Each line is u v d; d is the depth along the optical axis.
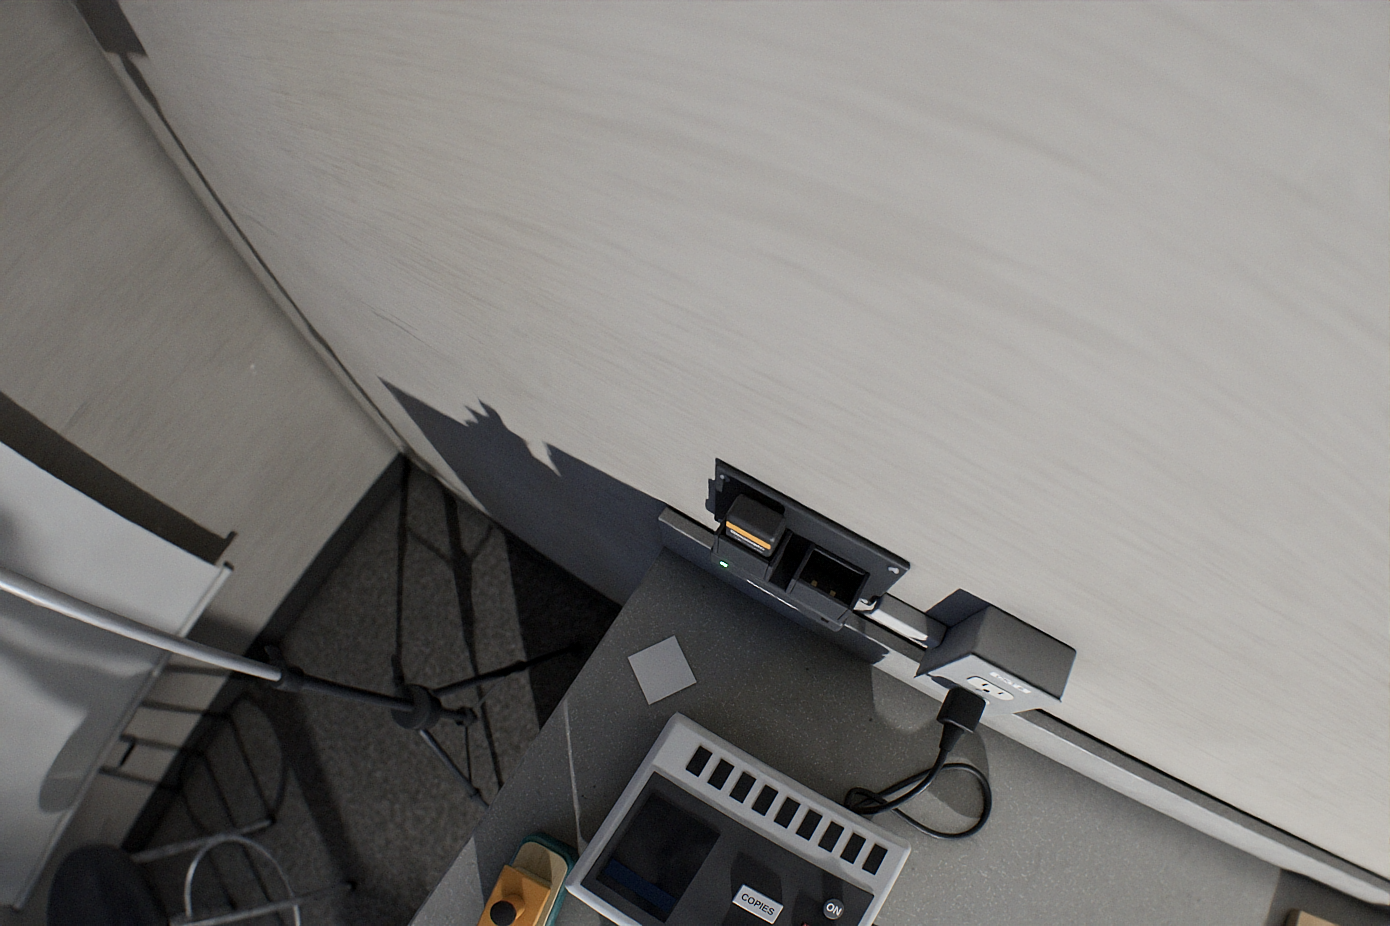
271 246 0.684
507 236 0.334
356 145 0.343
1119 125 0.121
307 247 0.586
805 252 0.223
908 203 0.179
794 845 0.396
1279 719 0.257
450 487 1.462
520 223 0.315
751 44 0.163
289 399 1.126
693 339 0.315
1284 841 0.360
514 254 0.347
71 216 0.574
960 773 0.499
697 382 0.348
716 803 0.413
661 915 0.370
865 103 0.160
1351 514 0.146
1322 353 0.122
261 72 0.329
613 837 0.400
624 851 0.394
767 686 0.548
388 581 1.460
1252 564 0.195
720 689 0.547
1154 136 0.117
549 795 0.497
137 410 0.803
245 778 1.184
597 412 0.473
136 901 0.570
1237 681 0.258
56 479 0.639
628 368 0.383
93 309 0.664
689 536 0.540
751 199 0.216
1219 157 0.109
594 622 1.417
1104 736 0.426
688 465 0.454
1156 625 0.269
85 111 0.524
